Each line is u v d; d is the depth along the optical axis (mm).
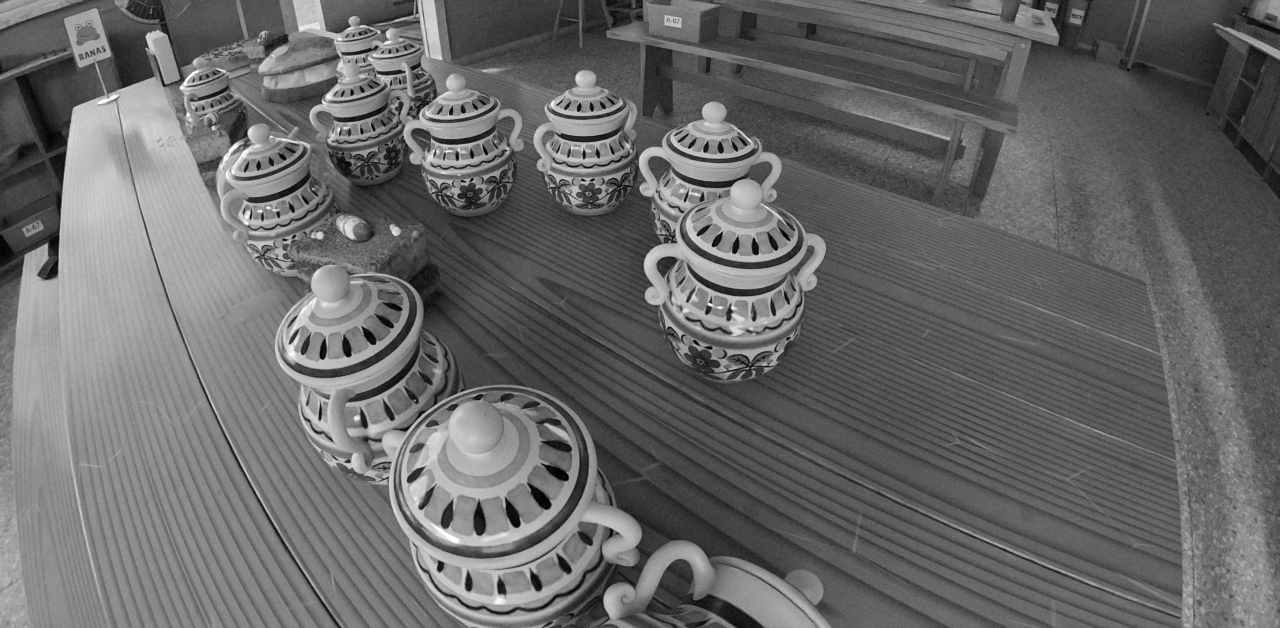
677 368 362
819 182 594
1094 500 237
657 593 226
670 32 2287
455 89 482
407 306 254
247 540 225
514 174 532
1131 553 201
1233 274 1425
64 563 348
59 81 1546
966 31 1772
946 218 526
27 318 679
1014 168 2210
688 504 271
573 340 385
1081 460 264
